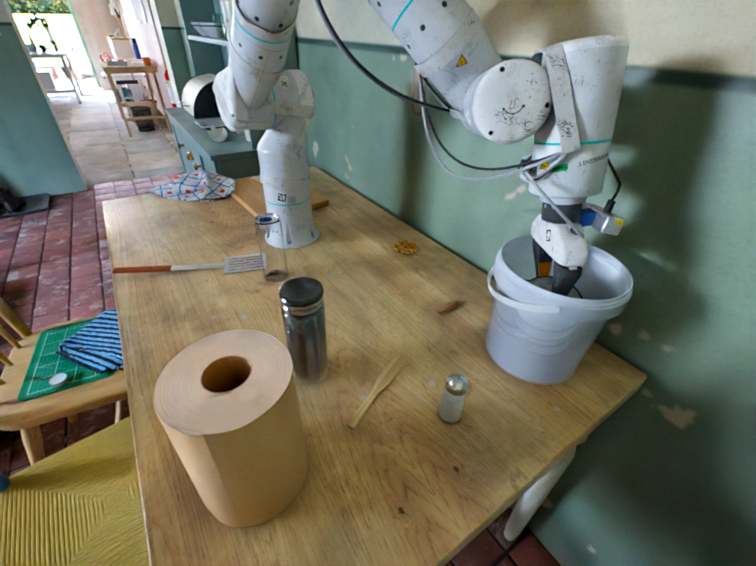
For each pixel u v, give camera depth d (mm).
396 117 1068
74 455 822
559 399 614
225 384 430
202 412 350
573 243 509
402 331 742
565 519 984
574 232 501
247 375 427
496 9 716
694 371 617
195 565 413
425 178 1042
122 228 1074
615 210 645
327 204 1246
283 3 580
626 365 682
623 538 843
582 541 956
